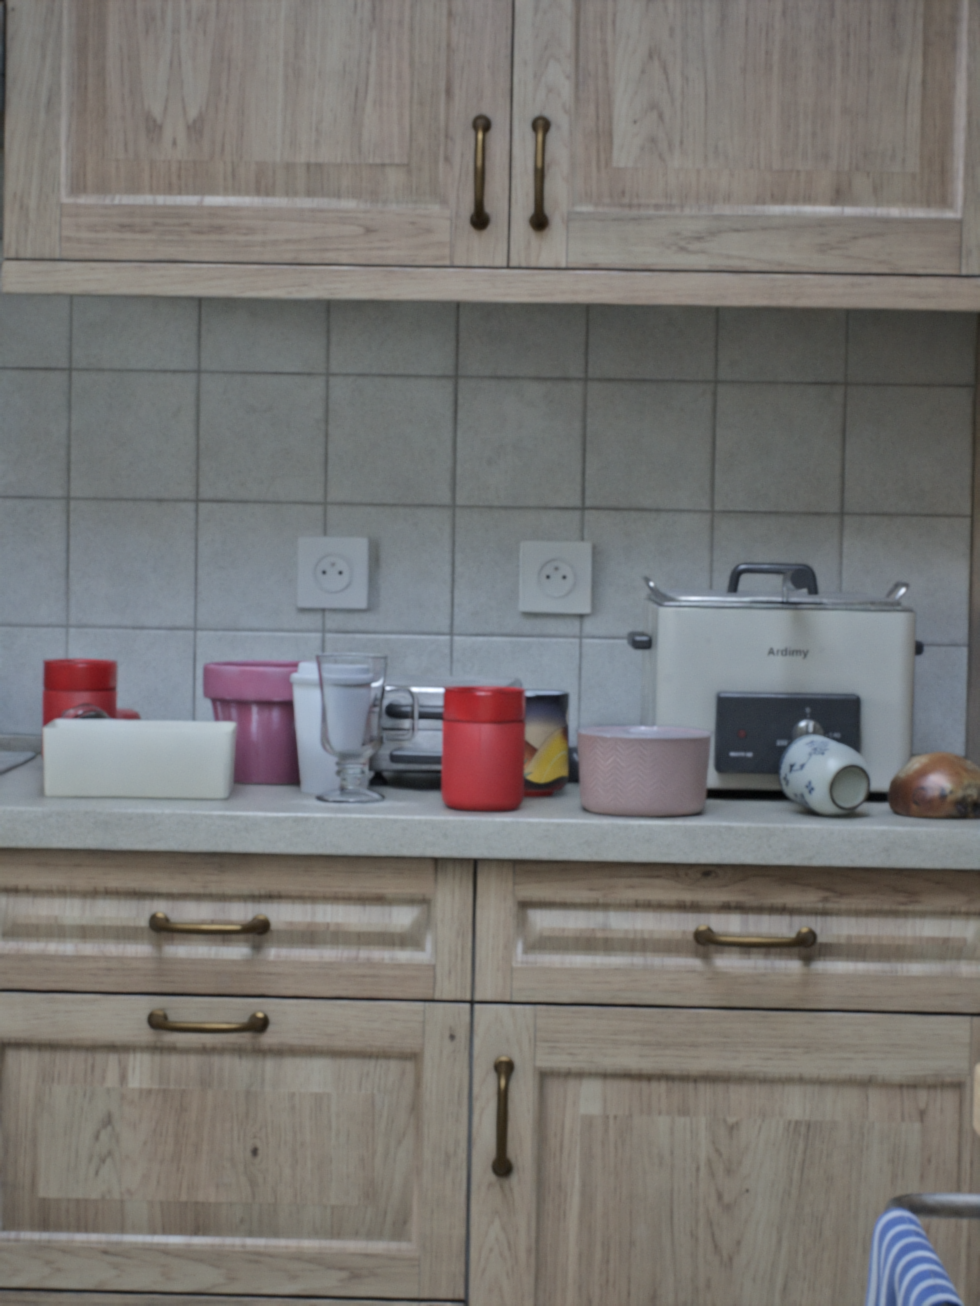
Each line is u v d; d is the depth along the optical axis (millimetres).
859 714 3131
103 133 3182
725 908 2968
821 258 3166
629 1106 2978
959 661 3514
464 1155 2982
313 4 3168
